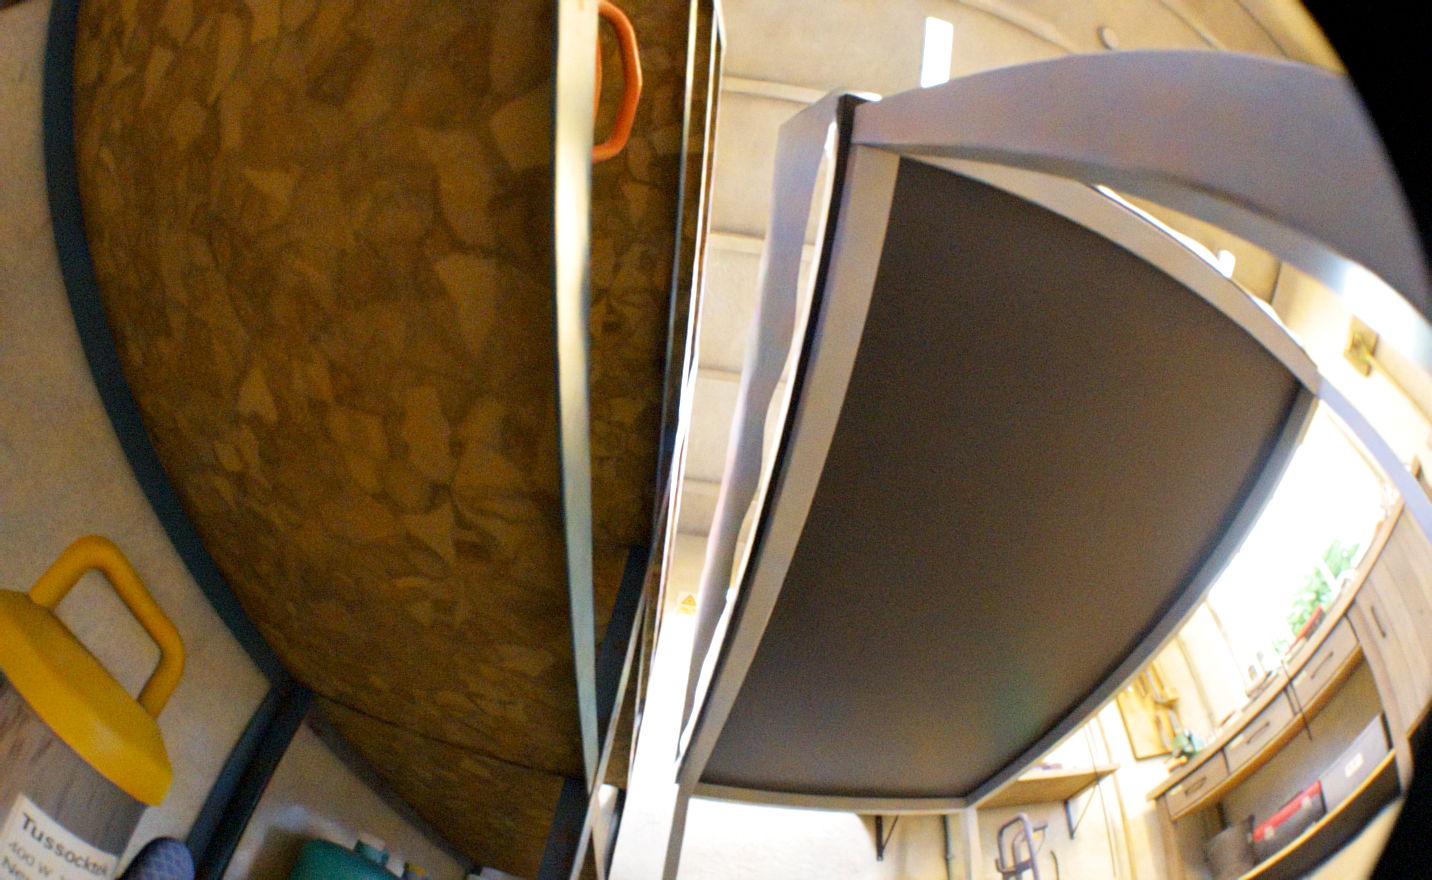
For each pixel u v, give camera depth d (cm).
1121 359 36.5
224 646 45.7
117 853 10.6
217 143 16.7
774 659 75.4
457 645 39.3
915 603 62.9
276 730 52.4
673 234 53.7
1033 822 137.7
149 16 10.3
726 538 91.0
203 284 22.4
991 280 37.0
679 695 196.2
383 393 25.1
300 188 18.4
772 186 86.5
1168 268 26.6
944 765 91.9
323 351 24.1
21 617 9.8
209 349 25.4
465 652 39.8
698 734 90.7
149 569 34.8
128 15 9.6
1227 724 114.2
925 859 135.8
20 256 14.6
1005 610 60.7
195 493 36.0
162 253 21.2
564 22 11.4
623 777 151.3
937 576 59.3
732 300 196.5
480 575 32.8
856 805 105.4
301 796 58.4
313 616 43.3
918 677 72.9
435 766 64.2
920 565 58.8
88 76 11.7
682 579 245.9
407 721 54.5
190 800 36.8
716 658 78.1
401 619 38.9
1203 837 95.9
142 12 9.9
